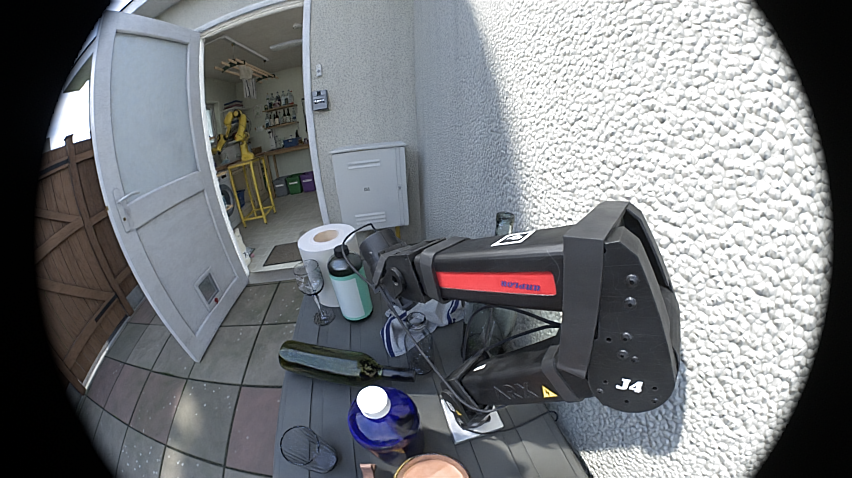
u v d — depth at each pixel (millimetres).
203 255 1042
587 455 245
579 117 260
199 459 353
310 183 3880
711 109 85
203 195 1053
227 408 644
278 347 1048
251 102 3148
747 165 65
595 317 95
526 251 141
